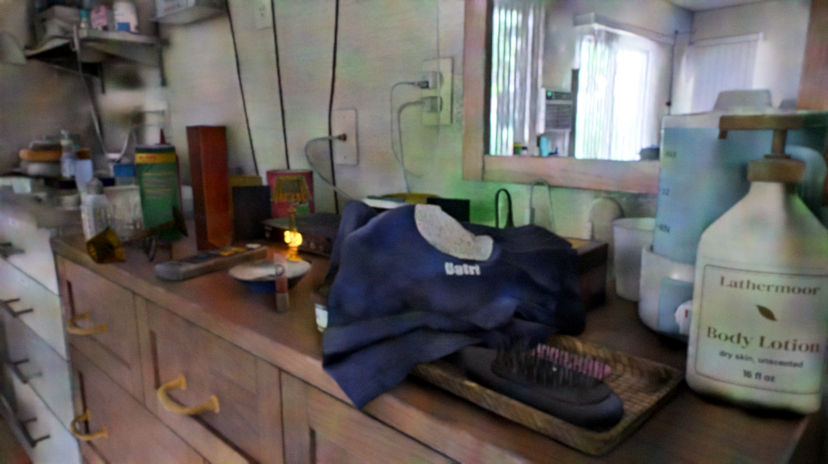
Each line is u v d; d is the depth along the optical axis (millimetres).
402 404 420
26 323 1435
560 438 360
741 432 380
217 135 934
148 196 992
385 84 1052
